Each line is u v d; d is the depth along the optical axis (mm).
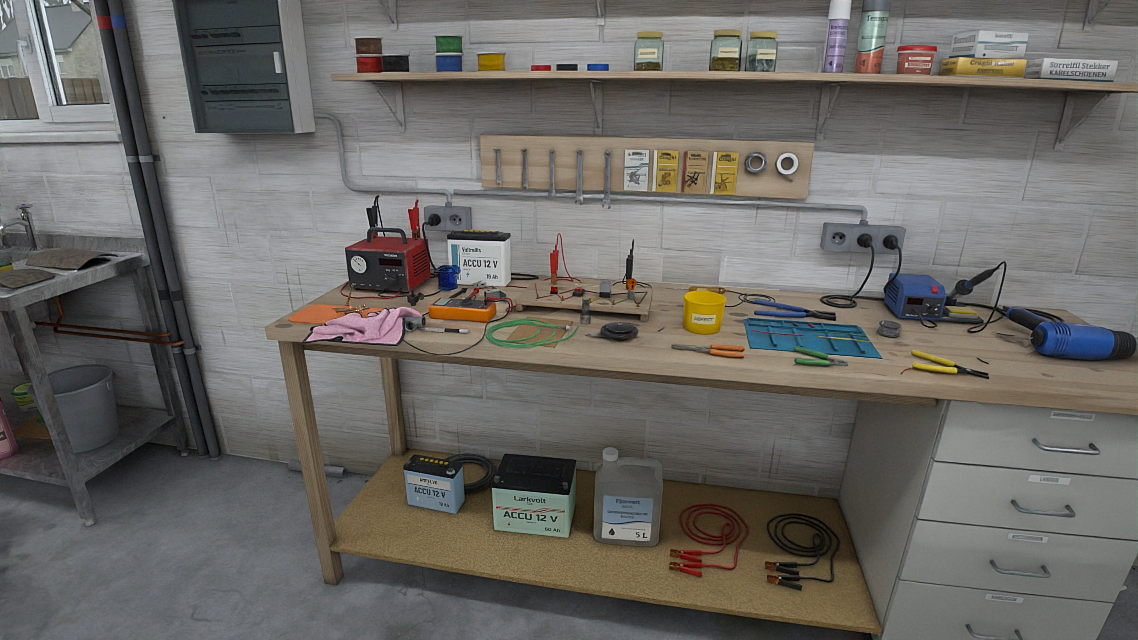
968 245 1694
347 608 1803
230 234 2176
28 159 2243
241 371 2395
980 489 1343
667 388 2047
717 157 1711
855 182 1698
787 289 1846
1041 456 1286
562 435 2197
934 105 1587
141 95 2047
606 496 1788
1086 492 1294
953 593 1454
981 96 1555
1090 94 1499
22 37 2161
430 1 1751
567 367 1494
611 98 1749
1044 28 1470
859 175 1689
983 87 1546
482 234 1842
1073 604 1399
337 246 2105
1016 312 1506
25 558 1953
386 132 1921
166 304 2291
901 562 1473
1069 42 1468
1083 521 1319
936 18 1513
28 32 2159
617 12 1663
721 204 1794
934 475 1353
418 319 1508
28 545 2012
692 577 1722
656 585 1693
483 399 2211
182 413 2549
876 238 1688
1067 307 1696
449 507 1980
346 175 2003
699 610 1806
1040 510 1298
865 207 1716
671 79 1586
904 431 1523
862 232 1690
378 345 1485
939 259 1724
